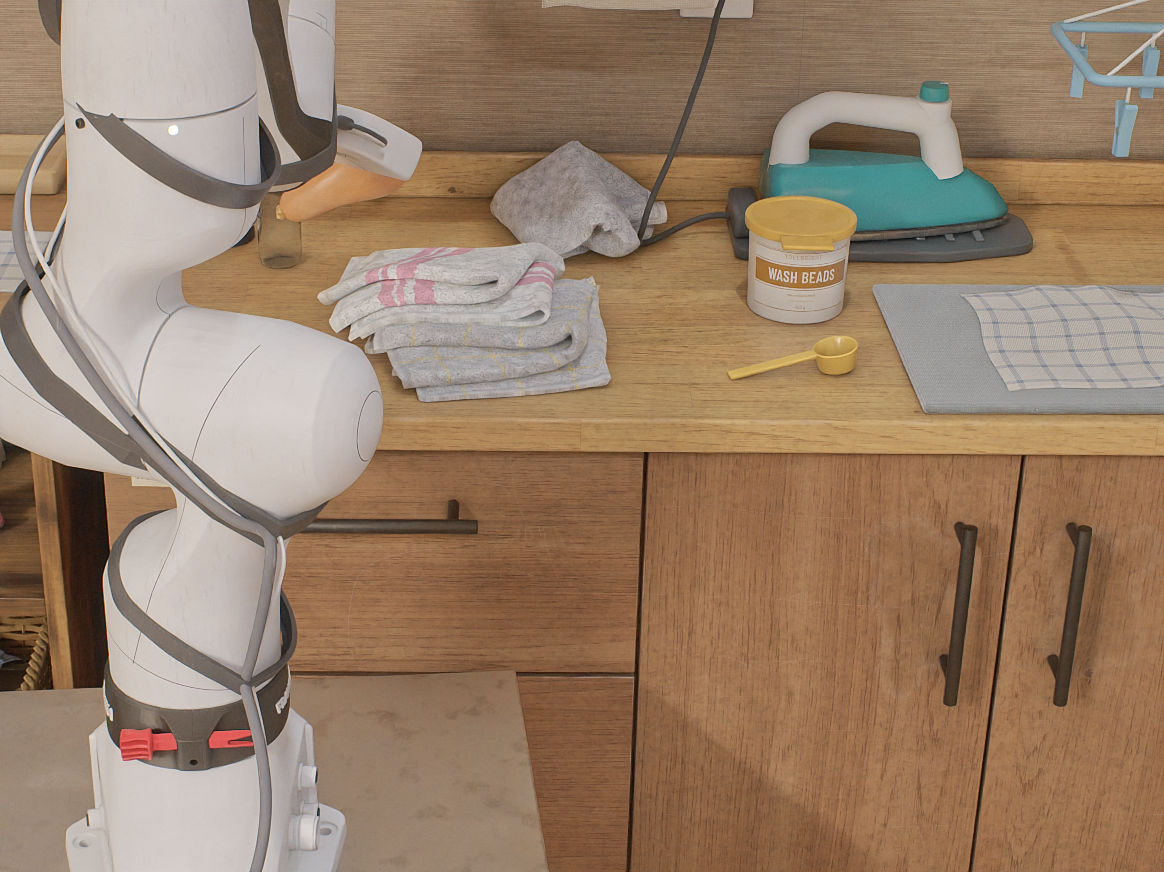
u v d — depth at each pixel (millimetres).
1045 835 1969
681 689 1888
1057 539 1833
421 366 1784
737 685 1888
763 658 1877
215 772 1398
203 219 1256
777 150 2057
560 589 1841
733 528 1819
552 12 2121
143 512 1797
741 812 1948
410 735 1619
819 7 2127
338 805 1541
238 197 1256
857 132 2184
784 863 1974
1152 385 1803
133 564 1372
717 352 1867
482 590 1839
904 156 2083
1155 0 2133
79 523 1986
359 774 1575
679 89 2159
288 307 1931
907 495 1810
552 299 1871
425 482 1792
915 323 1908
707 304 1957
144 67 1210
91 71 1219
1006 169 2181
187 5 1205
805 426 1756
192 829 1381
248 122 1262
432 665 1870
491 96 2157
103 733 1455
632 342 1881
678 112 2170
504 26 2126
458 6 2116
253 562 1358
